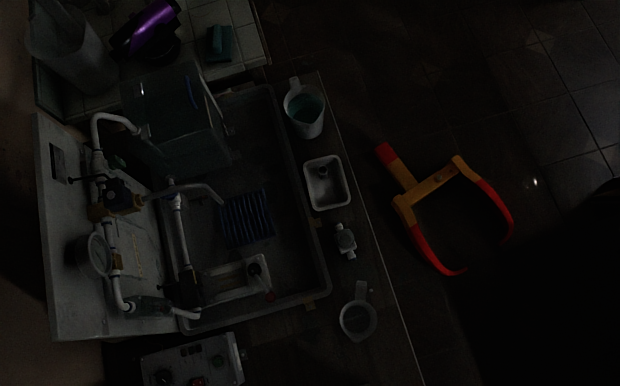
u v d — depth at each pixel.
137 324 0.756
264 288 0.901
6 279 0.740
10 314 0.725
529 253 1.707
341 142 1.063
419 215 1.795
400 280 1.724
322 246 0.991
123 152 1.111
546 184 1.784
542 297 1.654
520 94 1.913
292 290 0.966
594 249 1.687
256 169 1.060
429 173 1.844
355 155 1.899
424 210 1.799
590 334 1.597
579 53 1.946
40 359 0.764
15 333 0.723
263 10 2.175
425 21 2.070
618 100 1.862
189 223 1.035
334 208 1.015
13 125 0.889
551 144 1.831
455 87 1.952
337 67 2.037
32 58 1.032
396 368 0.900
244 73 1.137
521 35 2.001
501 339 1.624
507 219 1.697
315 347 0.928
